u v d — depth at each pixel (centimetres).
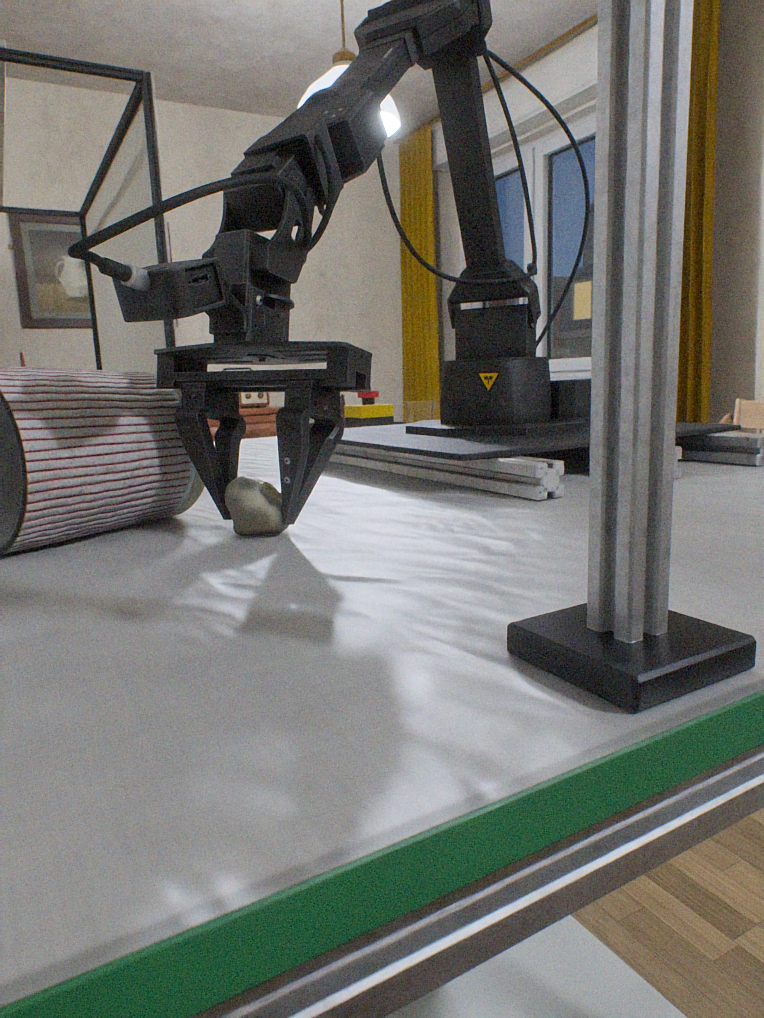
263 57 328.8
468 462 62.9
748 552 38.4
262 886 14.4
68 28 295.6
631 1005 88.0
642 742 19.6
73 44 309.5
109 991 12.7
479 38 64.8
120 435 45.3
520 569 36.8
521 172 72.5
